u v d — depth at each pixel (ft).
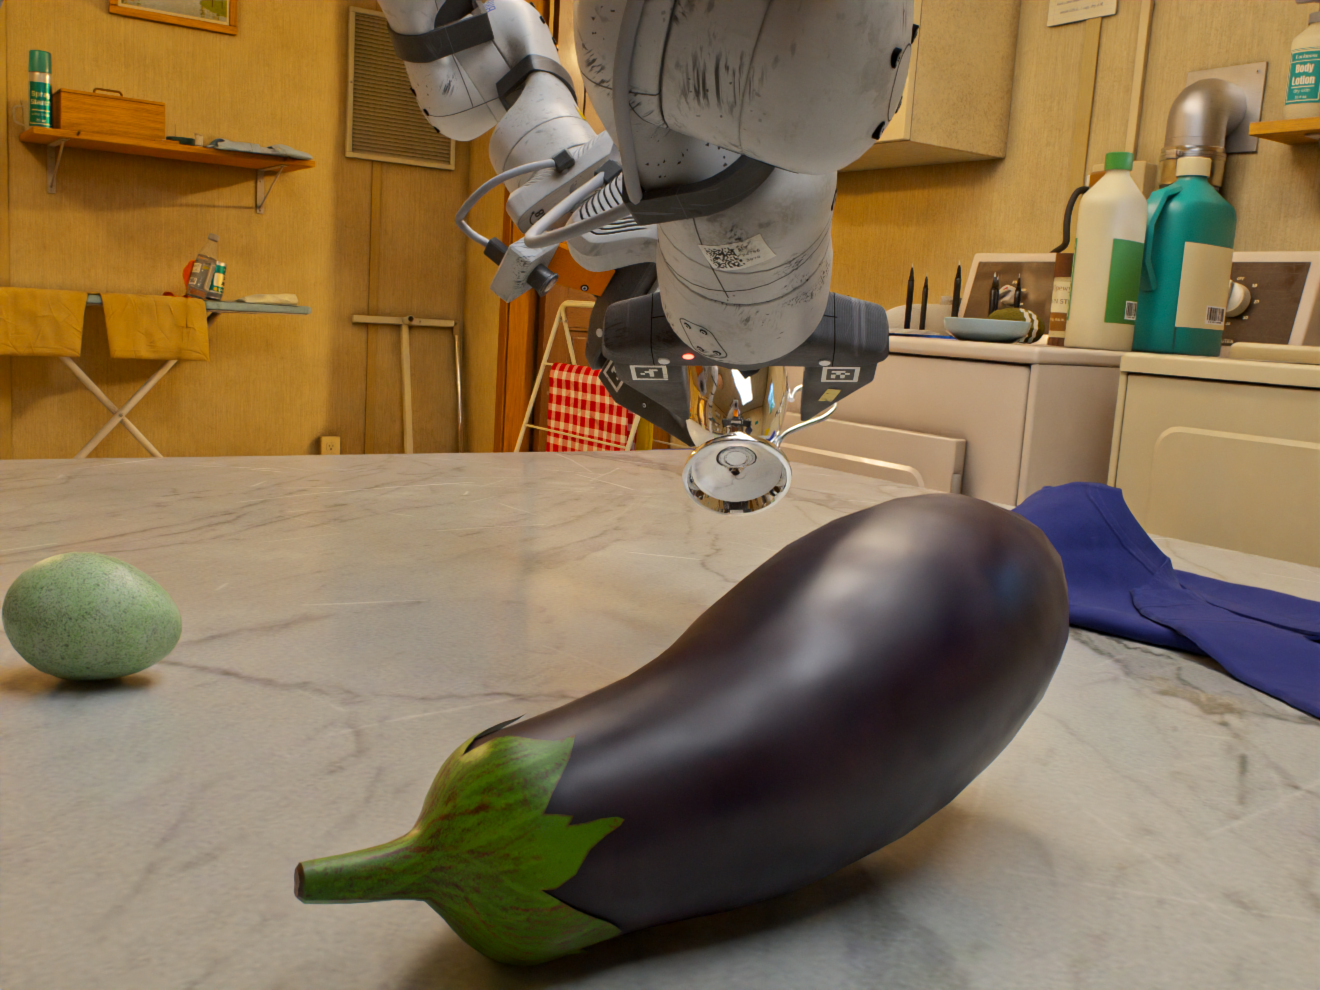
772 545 3.377
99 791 1.477
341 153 14.555
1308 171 6.776
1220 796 1.696
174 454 14.017
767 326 1.652
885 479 5.506
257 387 14.425
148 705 1.787
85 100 12.264
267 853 1.342
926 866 1.415
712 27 1.161
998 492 5.090
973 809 1.593
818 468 5.245
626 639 2.313
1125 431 4.847
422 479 4.195
